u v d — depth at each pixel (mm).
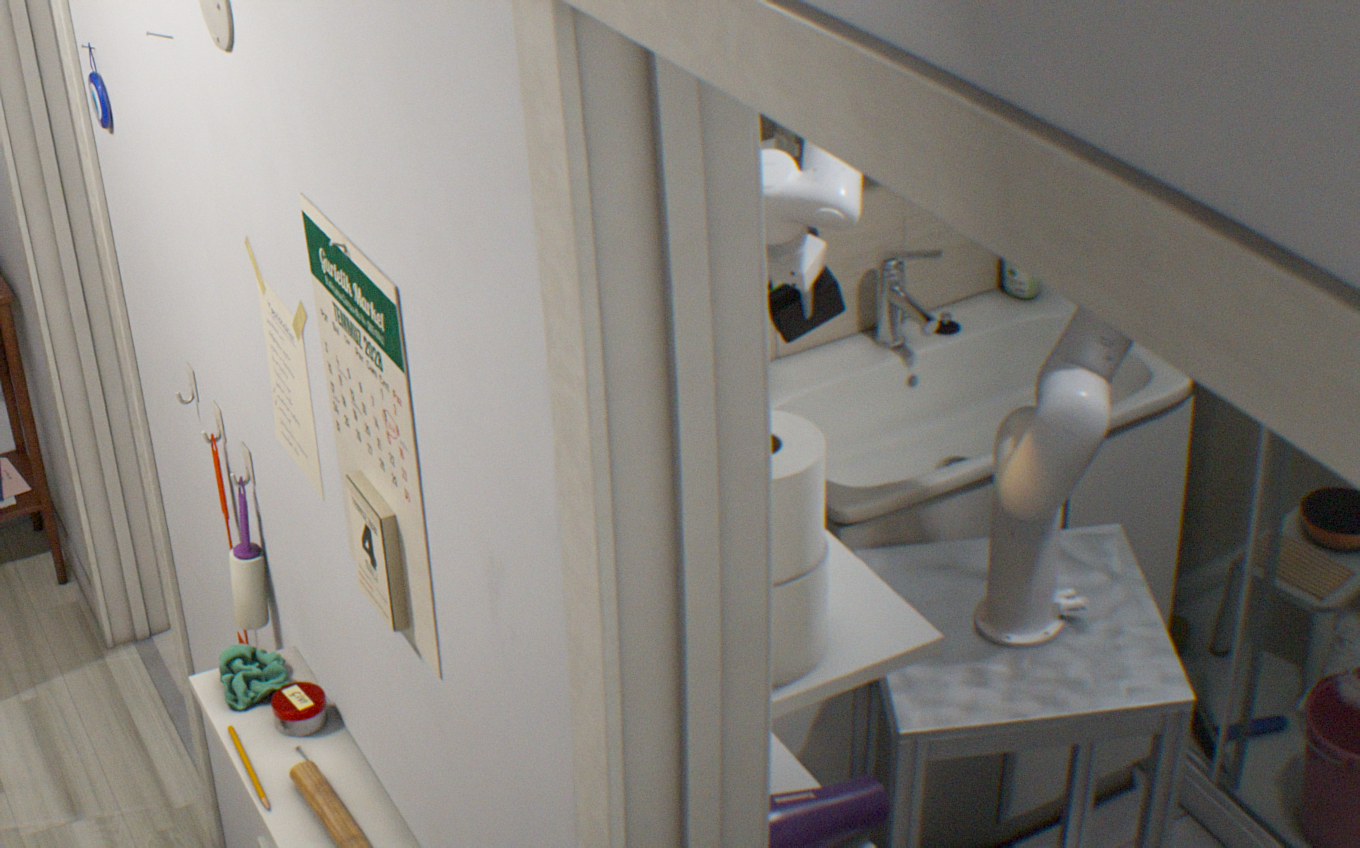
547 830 1620
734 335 1295
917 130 815
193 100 2236
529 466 1463
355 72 1635
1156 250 666
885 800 1765
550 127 1227
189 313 2568
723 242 1267
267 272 2108
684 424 1297
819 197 2297
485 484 1574
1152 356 2887
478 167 1412
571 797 1540
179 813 3729
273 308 2120
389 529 1849
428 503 1742
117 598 4237
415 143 1534
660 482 1324
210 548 2850
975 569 2604
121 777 3862
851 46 852
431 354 1630
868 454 3063
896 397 3072
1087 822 2793
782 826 1727
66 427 4058
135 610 4243
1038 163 730
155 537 3228
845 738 2697
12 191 3860
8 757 3986
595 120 1214
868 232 3096
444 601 1766
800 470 1491
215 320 2424
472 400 1556
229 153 2136
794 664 1557
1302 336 592
